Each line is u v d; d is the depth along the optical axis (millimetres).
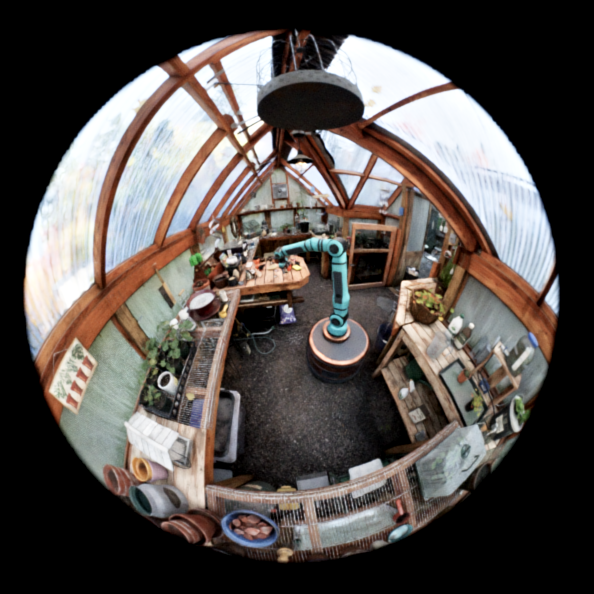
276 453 797
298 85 84
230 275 1610
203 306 996
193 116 254
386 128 406
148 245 770
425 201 1751
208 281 1260
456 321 633
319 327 1424
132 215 435
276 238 3348
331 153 1356
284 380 1416
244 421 1043
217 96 215
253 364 1592
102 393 219
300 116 205
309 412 1113
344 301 1075
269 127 835
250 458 740
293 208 3355
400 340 911
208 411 513
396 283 2626
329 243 912
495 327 338
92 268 278
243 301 1643
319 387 1321
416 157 434
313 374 1386
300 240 3979
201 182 921
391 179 1681
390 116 289
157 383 524
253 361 1625
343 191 2087
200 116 284
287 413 1120
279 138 1343
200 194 1084
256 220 3518
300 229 3404
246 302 1601
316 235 3094
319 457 747
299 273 1586
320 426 991
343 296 1067
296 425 1018
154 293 855
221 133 495
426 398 781
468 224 441
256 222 3548
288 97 123
